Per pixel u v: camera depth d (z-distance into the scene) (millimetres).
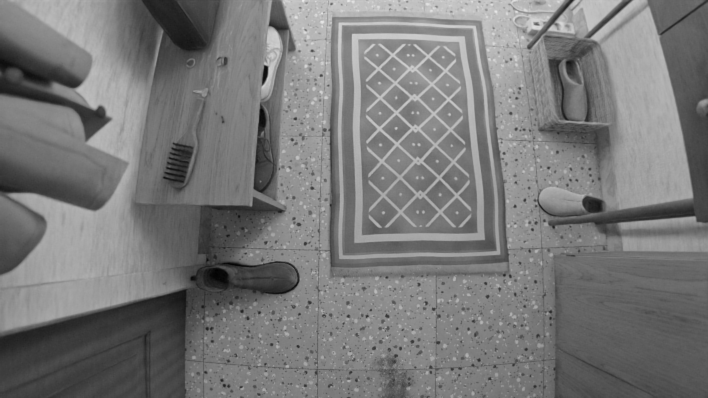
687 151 529
